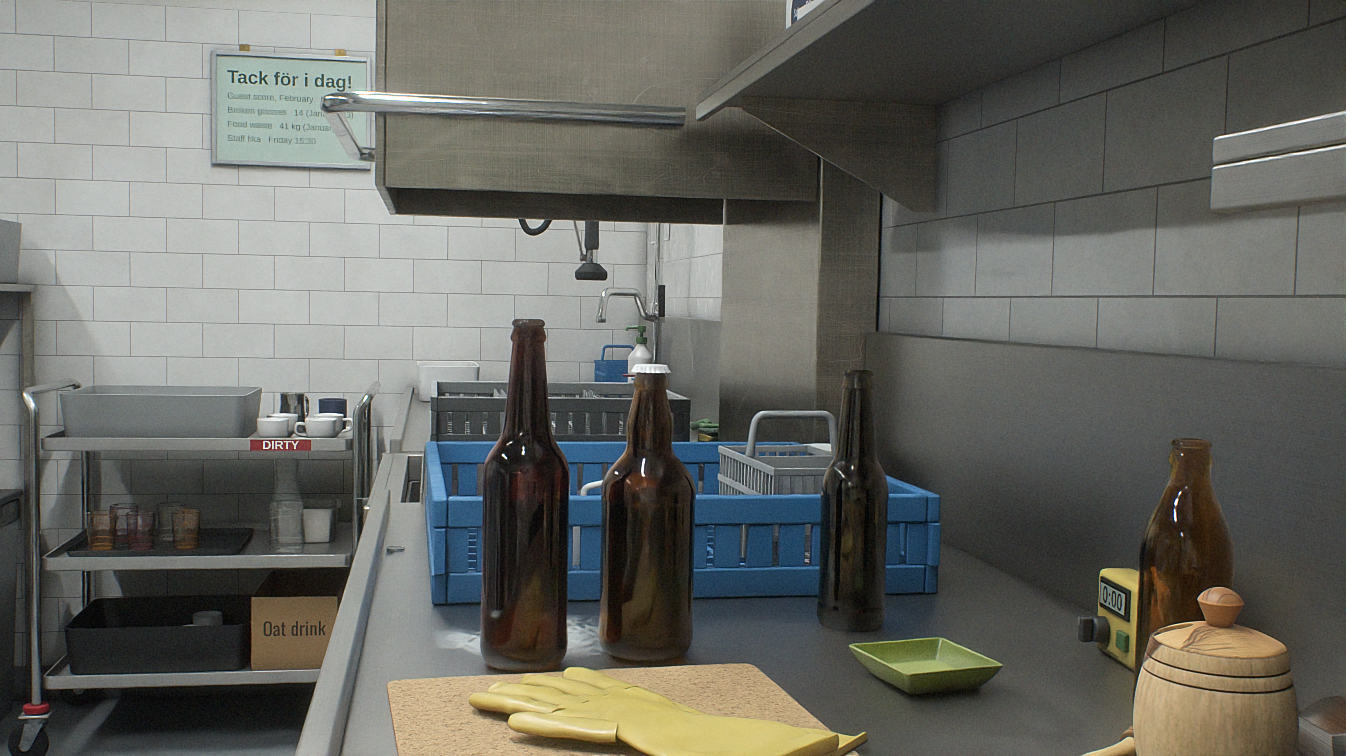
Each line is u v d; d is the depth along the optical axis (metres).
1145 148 1.213
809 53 1.379
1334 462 0.923
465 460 1.712
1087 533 1.269
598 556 1.259
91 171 3.760
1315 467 0.943
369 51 3.866
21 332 3.757
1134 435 1.186
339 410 3.730
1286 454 0.975
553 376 4.019
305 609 3.458
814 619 1.206
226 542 3.633
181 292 3.822
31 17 3.706
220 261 3.835
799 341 2.003
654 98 1.860
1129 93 1.242
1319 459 0.938
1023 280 1.461
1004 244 1.511
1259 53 1.047
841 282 1.916
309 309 3.886
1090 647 1.126
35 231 3.745
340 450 3.387
